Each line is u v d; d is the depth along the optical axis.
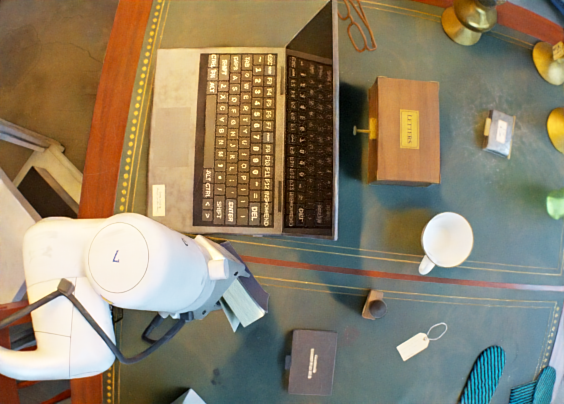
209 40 0.838
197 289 0.440
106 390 0.815
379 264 0.826
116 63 0.835
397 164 0.746
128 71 0.835
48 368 0.342
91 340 0.366
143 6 0.839
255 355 0.819
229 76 0.819
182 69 0.819
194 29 0.838
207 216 0.809
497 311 0.824
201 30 0.838
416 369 0.820
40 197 1.345
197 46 0.837
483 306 0.824
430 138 0.748
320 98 0.646
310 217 0.671
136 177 0.828
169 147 0.814
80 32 1.616
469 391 0.811
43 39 1.615
